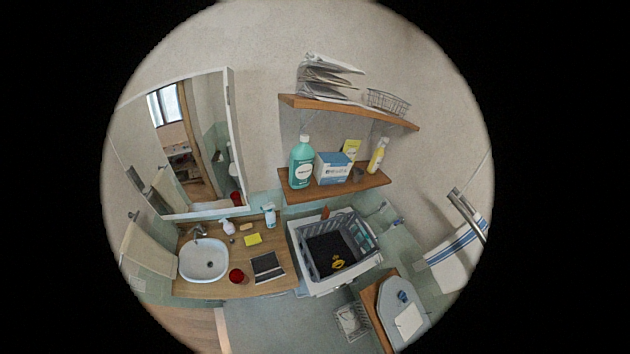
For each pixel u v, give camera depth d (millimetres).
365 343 648
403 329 280
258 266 679
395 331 289
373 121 666
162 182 374
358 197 1087
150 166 311
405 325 295
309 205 1037
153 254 353
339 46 351
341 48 358
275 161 675
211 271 694
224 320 811
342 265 691
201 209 542
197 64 267
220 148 394
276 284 621
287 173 670
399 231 676
